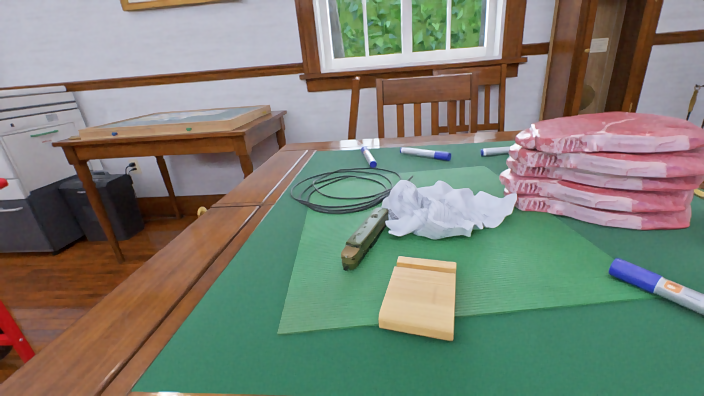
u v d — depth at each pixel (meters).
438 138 0.937
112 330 0.310
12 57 2.077
